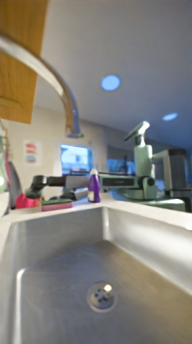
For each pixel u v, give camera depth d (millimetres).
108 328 153
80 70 1544
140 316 165
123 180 617
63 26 1100
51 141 2330
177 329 150
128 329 151
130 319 162
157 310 172
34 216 299
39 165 2164
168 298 189
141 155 857
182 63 1489
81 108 2358
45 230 289
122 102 2210
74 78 1662
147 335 145
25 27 154
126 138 937
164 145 4844
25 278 236
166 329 150
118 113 2574
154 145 4420
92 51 1320
